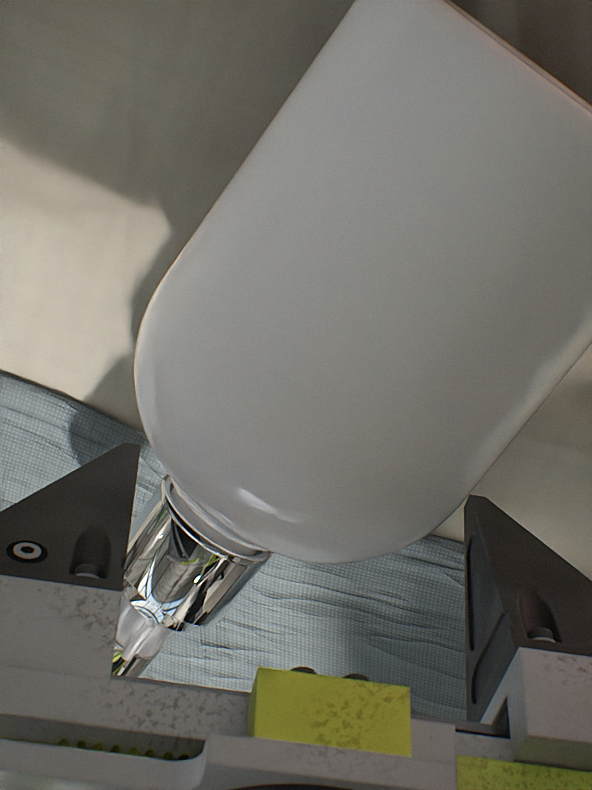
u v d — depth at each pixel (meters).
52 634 0.271
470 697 0.320
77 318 0.390
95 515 0.308
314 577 0.417
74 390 0.399
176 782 0.255
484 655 0.317
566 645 0.296
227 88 0.363
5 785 0.253
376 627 0.422
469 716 0.318
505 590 0.312
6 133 0.371
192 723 0.262
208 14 0.356
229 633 0.427
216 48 0.359
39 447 0.405
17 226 0.381
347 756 0.252
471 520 0.344
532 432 0.396
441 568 0.412
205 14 0.356
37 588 0.277
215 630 0.426
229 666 0.431
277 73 0.361
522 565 0.323
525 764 0.281
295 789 0.249
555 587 0.317
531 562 0.325
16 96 0.367
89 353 0.394
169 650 0.430
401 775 0.251
